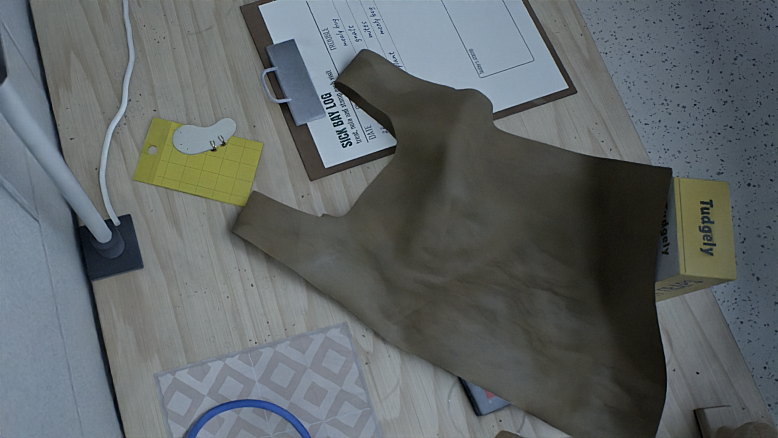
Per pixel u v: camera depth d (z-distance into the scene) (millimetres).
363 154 728
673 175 1608
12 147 535
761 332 1506
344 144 732
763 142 1622
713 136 1630
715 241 559
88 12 790
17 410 375
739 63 1678
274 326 687
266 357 678
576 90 741
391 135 733
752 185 1595
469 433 654
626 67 1685
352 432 657
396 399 664
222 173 730
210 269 705
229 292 698
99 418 595
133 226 711
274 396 668
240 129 745
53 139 748
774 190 1590
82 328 626
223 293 698
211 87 760
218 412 659
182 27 781
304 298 694
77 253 707
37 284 498
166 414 667
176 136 740
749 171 1604
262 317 690
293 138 737
